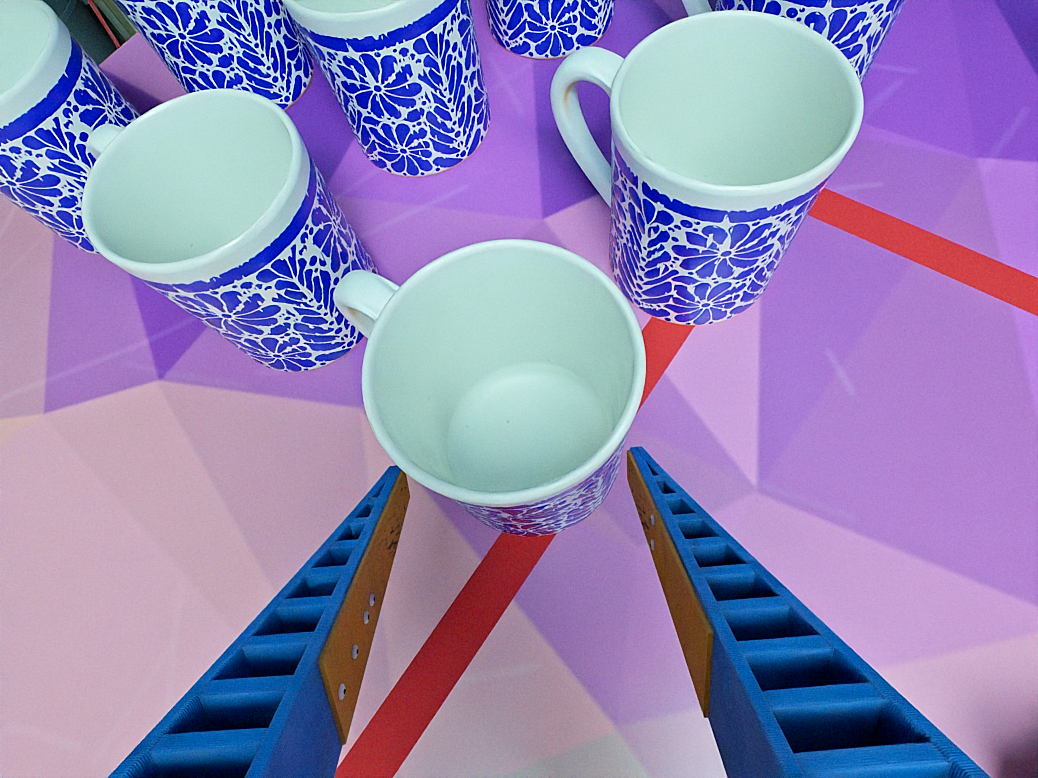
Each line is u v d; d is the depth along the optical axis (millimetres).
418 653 229
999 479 230
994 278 262
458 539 244
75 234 305
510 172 315
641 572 231
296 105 352
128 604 248
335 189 323
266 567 248
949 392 245
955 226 274
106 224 213
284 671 109
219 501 262
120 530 261
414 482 255
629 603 228
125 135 219
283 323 240
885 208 282
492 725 217
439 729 218
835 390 251
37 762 228
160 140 229
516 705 218
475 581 236
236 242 193
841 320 262
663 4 351
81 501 269
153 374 291
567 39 332
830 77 201
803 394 251
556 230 297
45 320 311
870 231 278
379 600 141
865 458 239
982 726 200
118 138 218
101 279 317
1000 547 221
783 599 108
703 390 257
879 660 211
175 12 282
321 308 247
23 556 262
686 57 221
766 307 269
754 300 263
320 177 228
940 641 211
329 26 236
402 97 270
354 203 318
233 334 243
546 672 221
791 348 260
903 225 277
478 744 215
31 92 242
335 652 109
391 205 315
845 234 279
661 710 213
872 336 258
